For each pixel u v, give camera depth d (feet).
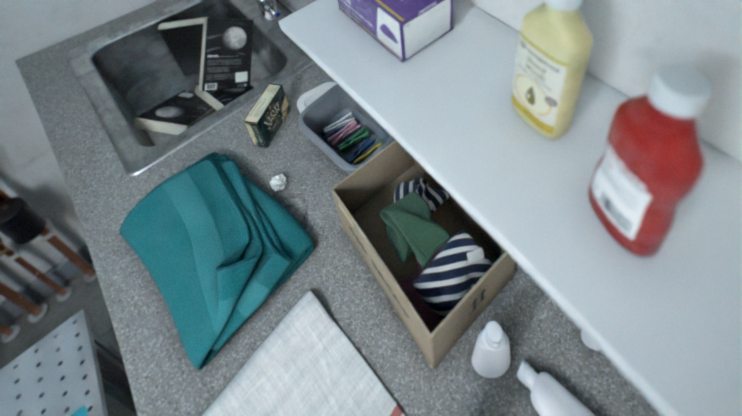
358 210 3.075
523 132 1.781
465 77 1.999
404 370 2.502
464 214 2.948
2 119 4.619
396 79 2.012
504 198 1.595
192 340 2.578
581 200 1.582
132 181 3.392
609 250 1.469
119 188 3.362
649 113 1.179
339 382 2.473
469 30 2.219
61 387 2.913
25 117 4.733
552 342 2.557
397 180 3.213
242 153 3.482
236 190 3.147
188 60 4.740
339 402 2.423
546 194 1.600
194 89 4.718
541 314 2.642
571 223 1.529
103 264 3.005
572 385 2.441
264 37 4.493
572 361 2.503
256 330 2.672
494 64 2.046
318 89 3.805
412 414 2.389
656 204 1.280
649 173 1.227
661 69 1.143
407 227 2.610
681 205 1.565
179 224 2.938
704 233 1.504
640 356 1.292
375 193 3.123
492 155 1.715
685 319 1.348
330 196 3.184
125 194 3.325
